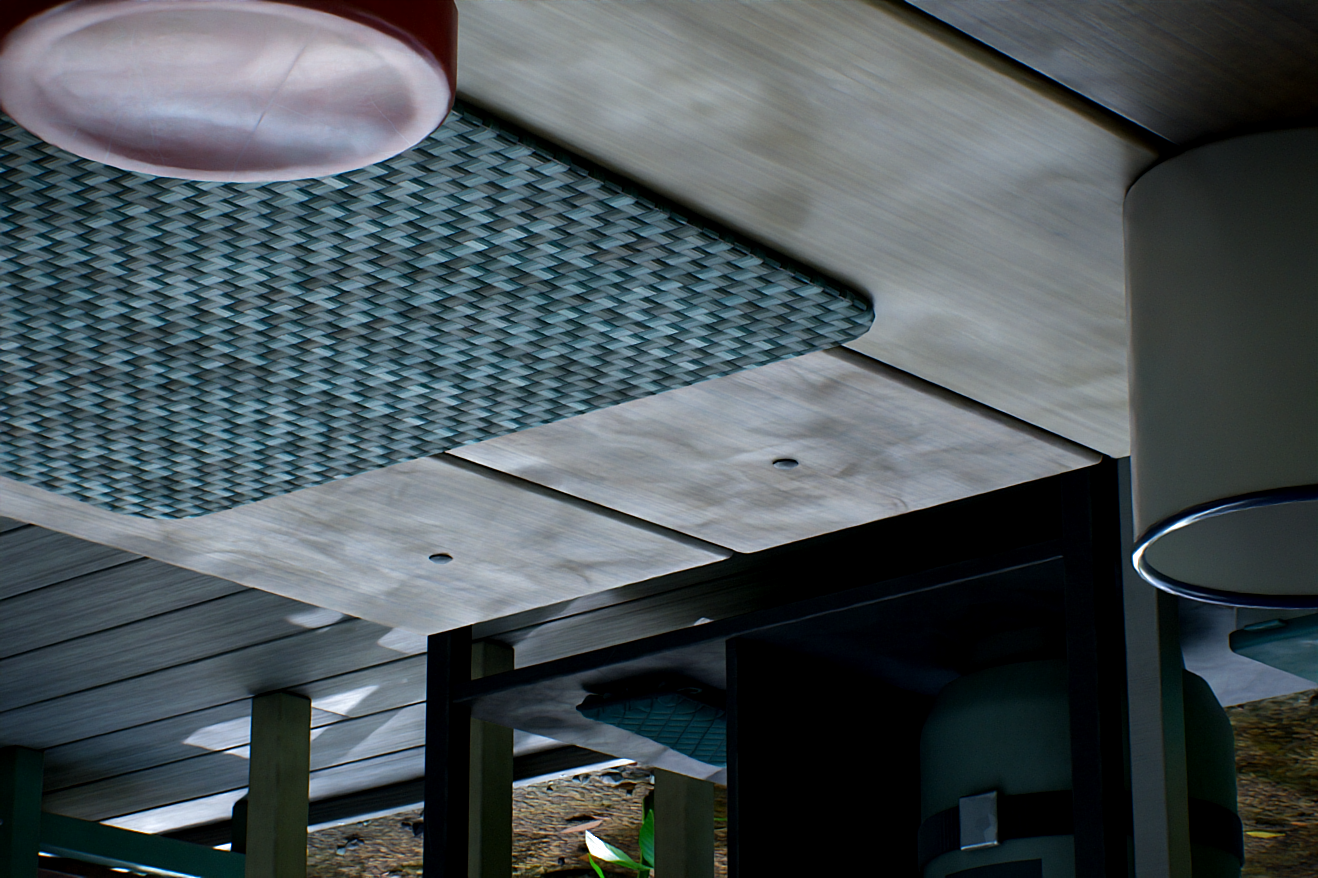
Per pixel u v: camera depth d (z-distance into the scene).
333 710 4.208
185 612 3.825
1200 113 0.778
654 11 0.730
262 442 0.970
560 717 3.757
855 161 0.802
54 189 0.806
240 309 0.876
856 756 3.569
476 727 3.892
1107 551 3.214
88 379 0.923
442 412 0.947
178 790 4.585
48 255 0.843
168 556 1.082
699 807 4.127
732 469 1.005
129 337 0.895
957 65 0.754
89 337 0.895
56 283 0.860
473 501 1.032
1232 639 3.158
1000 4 0.727
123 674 4.058
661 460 0.998
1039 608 3.378
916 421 0.967
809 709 3.529
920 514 3.507
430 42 0.537
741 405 0.955
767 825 3.443
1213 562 0.827
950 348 0.914
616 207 0.816
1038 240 0.846
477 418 0.952
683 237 0.833
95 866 4.470
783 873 3.445
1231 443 0.764
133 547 1.073
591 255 0.844
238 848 4.630
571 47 0.746
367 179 0.801
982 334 0.905
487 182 0.803
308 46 0.535
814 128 0.785
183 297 0.869
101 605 3.800
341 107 0.556
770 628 3.441
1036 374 0.932
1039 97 0.770
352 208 0.817
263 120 0.561
